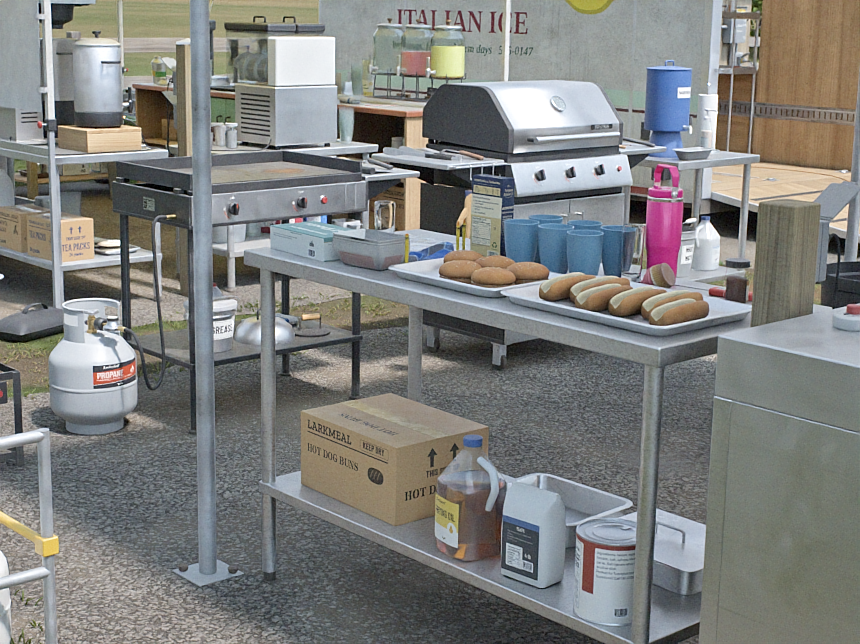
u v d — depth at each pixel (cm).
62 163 687.5
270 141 771.4
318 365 617.0
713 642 270.4
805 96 1151.9
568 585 317.1
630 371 617.0
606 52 1029.2
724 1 1166.0
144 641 349.1
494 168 593.3
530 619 365.8
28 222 721.7
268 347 372.6
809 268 280.8
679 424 539.8
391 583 386.8
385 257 340.8
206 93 363.0
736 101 1201.5
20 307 720.4
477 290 314.6
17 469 474.0
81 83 707.0
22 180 1094.5
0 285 774.1
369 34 1219.6
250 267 840.2
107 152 704.8
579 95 625.9
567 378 603.4
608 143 628.6
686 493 463.1
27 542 410.9
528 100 604.0
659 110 708.5
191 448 499.7
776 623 258.9
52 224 679.2
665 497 459.0
